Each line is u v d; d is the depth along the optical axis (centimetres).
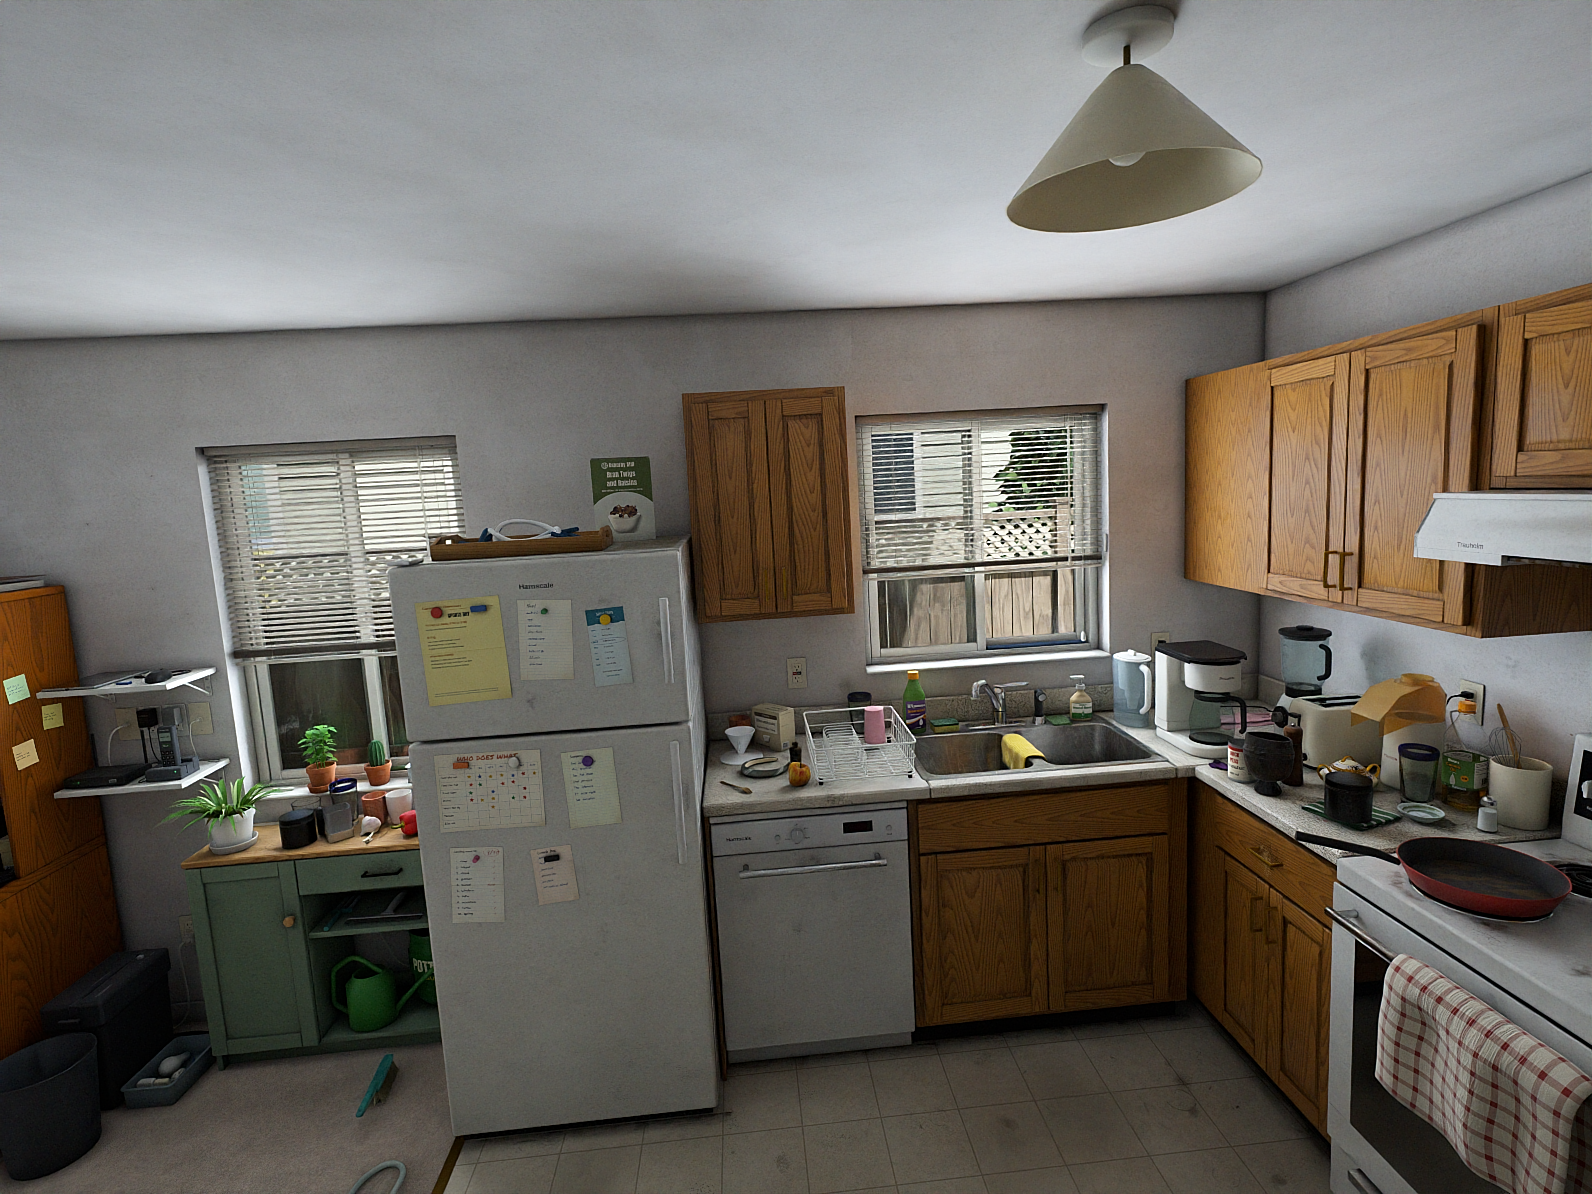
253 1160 232.7
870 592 309.3
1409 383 198.7
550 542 225.3
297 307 242.5
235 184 149.8
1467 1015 147.1
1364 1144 185.4
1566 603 186.6
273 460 286.7
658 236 193.1
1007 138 147.6
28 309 229.3
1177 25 112.8
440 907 223.0
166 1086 254.8
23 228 166.6
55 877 265.1
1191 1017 270.6
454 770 218.7
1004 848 251.5
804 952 248.9
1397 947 171.9
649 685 220.2
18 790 253.6
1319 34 117.5
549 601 215.3
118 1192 224.5
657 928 228.7
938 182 167.7
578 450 285.0
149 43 104.1
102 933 282.5
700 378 285.3
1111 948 257.9
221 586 284.3
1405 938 169.6
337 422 277.6
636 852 225.5
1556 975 143.4
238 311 243.7
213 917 263.4
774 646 298.9
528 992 228.0
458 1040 228.0
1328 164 170.1
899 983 252.6
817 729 302.0
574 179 155.7
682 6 102.0
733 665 298.6
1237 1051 254.1
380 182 152.2
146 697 283.5
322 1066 270.0
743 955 247.5
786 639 299.0
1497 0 111.3
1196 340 297.6
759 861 244.2
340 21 101.4
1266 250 237.6
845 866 240.2
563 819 222.8
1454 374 187.0
